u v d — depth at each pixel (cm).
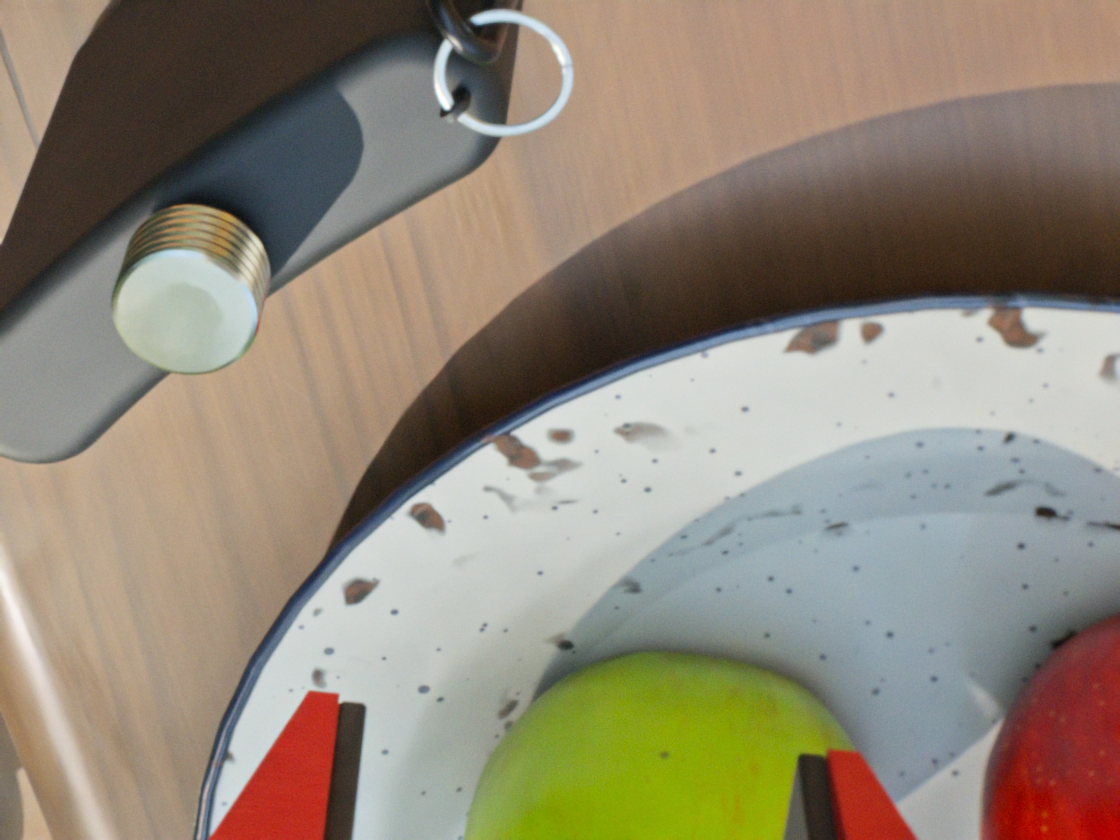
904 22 49.1
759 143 50.6
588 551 53.8
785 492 53.0
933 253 51.3
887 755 57.1
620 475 52.6
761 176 51.0
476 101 39.9
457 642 55.2
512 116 51.0
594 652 56.7
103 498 56.5
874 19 49.1
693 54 49.9
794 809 21.8
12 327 42.9
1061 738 52.0
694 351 50.4
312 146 40.6
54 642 58.5
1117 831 50.0
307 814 20.3
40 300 42.6
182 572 57.2
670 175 51.2
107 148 44.4
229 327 40.5
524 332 53.3
